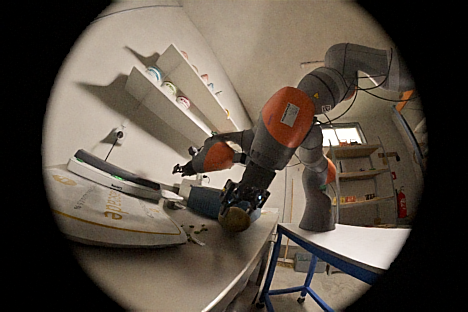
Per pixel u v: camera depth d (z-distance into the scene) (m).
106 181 0.181
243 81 1.533
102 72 0.212
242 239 0.190
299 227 0.470
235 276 0.070
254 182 0.218
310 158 0.413
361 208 0.806
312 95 0.221
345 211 0.946
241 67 1.308
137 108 0.443
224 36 0.898
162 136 0.618
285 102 0.184
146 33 0.344
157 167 0.575
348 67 0.170
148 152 0.526
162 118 0.588
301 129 0.187
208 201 0.385
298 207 1.362
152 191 0.324
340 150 1.138
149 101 0.447
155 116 0.565
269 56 1.070
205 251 0.117
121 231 0.053
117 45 0.219
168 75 0.587
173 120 0.597
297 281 0.506
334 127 1.650
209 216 0.359
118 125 0.359
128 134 0.414
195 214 0.336
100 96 0.243
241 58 1.174
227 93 1.443
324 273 0.491
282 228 0.532
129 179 0.265
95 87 0.205
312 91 0.215
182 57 0.467
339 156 1.288
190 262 0.081
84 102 0.172
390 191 0.552
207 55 1.014
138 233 0.067
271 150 0.201
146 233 0.075
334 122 1.609
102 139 0.283
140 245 0.061
